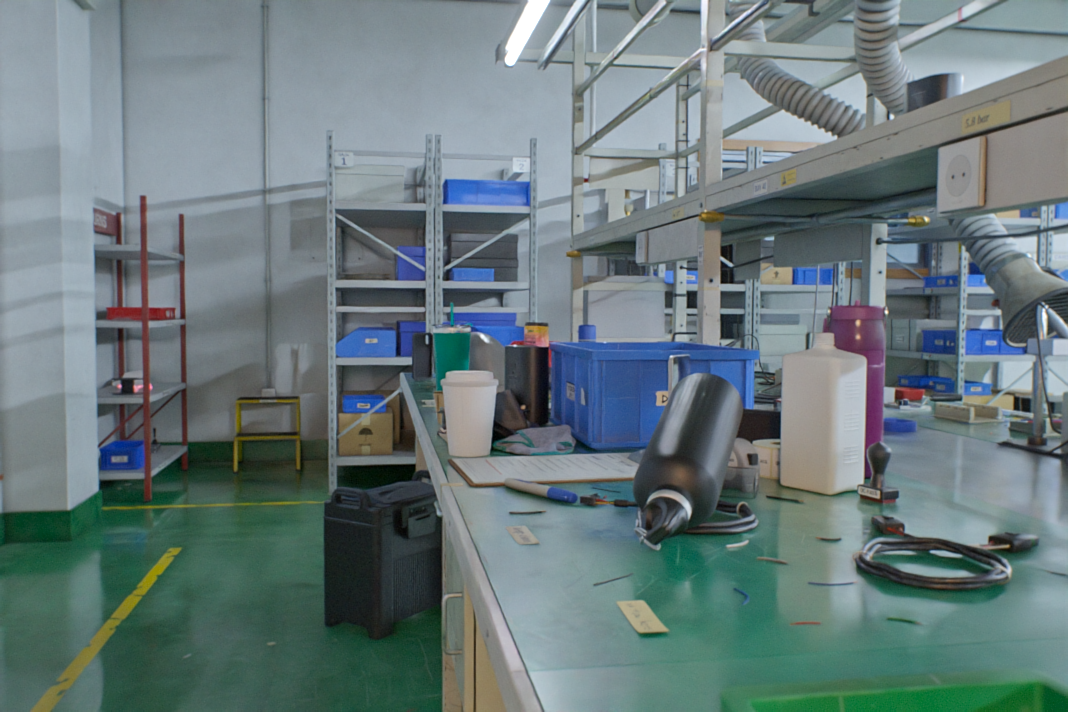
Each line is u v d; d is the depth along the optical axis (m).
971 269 6.674
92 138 5.378
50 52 3.999
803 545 0.949
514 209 5.268
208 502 4.944
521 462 1.425
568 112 6.516
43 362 4.061
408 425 6.442
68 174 4.127
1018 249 1.862
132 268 6.079
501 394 1.742
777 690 0.465
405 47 6.301
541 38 6.455
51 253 4.043
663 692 0.583
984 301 7.146
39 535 4.087
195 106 6.092
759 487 1.257
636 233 2.647
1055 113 1.011
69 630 2.983
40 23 3.986
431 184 5.176
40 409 4.069
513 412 1.743
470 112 6.399
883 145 1.335
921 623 0.711
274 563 3.775
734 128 2.962
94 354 4.497
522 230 6.505
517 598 0.770
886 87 1.918
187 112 6.085
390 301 6.375
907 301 7.036
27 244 4.025
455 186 5.280
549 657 0.640
